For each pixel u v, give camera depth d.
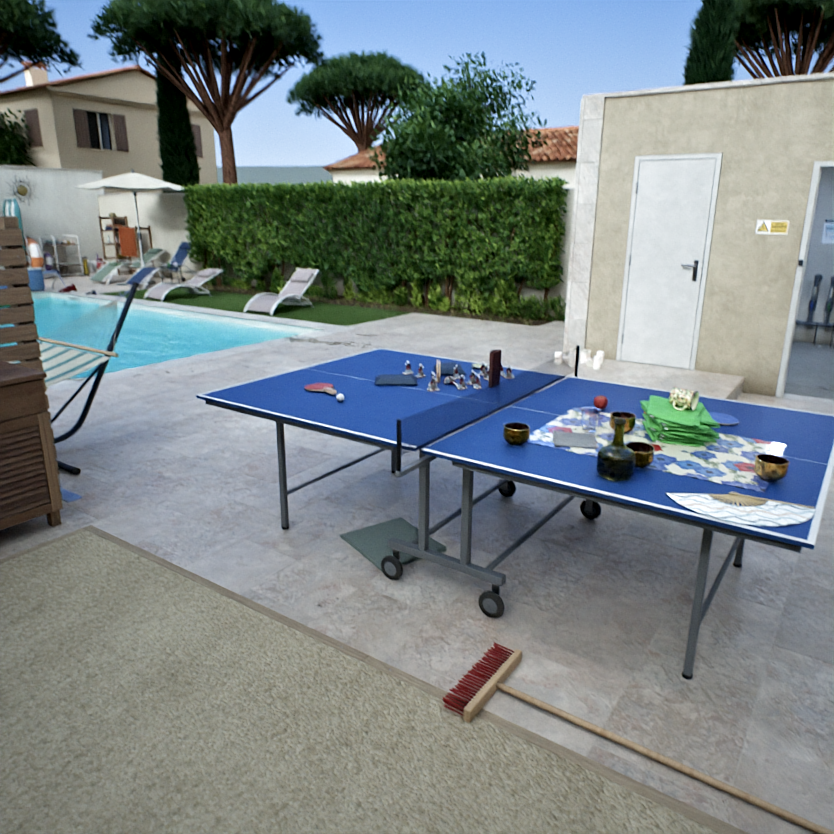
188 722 2.256
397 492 4.115
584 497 2.313
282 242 13.402
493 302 11.087
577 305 7.202
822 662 2.584
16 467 3.384
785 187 5.906
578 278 7.126
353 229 12.576
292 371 3.899
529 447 2.671
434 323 10.335
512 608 2.921
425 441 2.731
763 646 2.678
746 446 2.694
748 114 5.937
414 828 1.875
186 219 16.016
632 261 6.795
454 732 2.222
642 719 2.286
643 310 6.846
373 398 3.351
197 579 3.127
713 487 2.295
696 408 2.823
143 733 2.208
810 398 6.290
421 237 12.382
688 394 2.768
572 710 2.325
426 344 8.699
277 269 13.925
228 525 3.668
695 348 6.643
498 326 10.111
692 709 2.334
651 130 6.419
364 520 3.740
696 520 2.078
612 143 6.649
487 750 2.149
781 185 5.920
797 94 5.701
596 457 2.567
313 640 2.692
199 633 2.731
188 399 6.094
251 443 4.959
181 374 7.016
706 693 2.412
